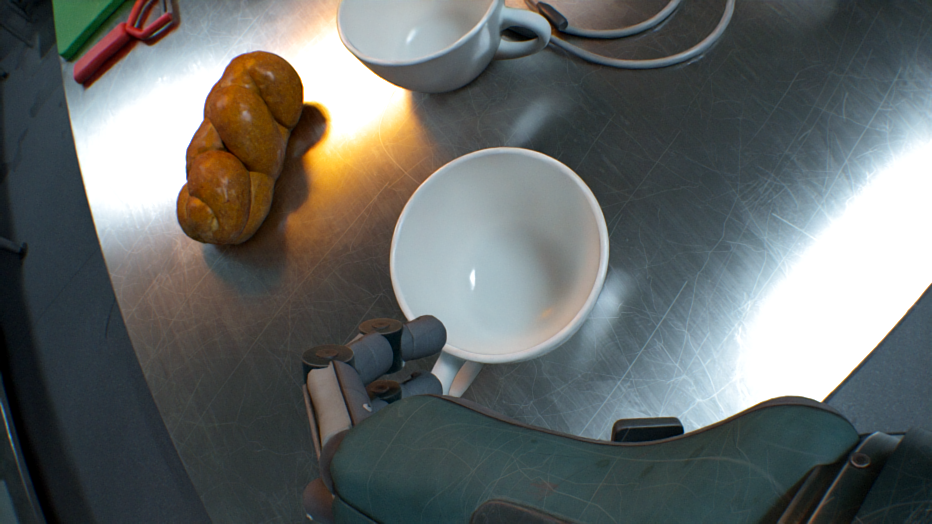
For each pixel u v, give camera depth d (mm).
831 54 311
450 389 287
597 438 293
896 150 288
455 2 359
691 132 320
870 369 1039
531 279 313
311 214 363
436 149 354
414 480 111
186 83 426
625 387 296
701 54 331
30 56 2075
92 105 457
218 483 334
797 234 293
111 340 1495
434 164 352
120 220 407
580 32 347
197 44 436
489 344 292
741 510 81
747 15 330
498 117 350
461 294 313
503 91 354
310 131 380
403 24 364
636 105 332
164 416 355
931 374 996
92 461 1418
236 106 333
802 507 73
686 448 96
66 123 1817
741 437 89
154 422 1393
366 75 381
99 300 1543
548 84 348
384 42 357
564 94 344
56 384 1520
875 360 1041
